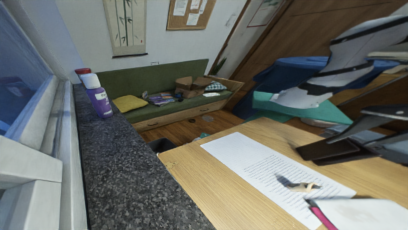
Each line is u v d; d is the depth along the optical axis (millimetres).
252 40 2071
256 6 1862
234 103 1917
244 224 222
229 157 347
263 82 1214
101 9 885
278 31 1629
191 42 1379
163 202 138
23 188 93
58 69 504
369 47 358
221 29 1383
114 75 1214
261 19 1873
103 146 220
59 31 429
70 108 303
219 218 232
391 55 1065
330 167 305
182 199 140
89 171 178
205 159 346
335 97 1358
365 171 291
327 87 456
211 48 1556
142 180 162
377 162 309
